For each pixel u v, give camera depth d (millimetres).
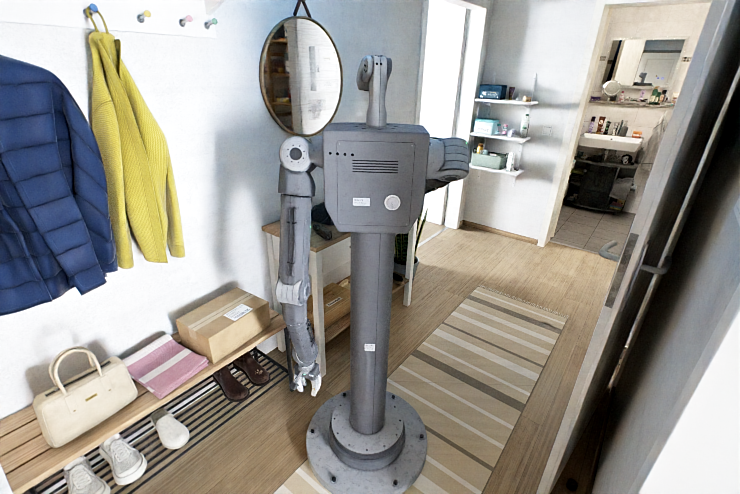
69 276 1167
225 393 1742
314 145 1116
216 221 1680
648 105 4118
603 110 4398
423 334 2386
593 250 3576
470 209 3972
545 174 3400
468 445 1685
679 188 1203
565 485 1537
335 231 1839
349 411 1667
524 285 2962
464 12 3192
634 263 998
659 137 4105
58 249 1126
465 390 1973
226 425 1753
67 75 1134
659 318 1328
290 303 1248
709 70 794
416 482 1529
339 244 1822
